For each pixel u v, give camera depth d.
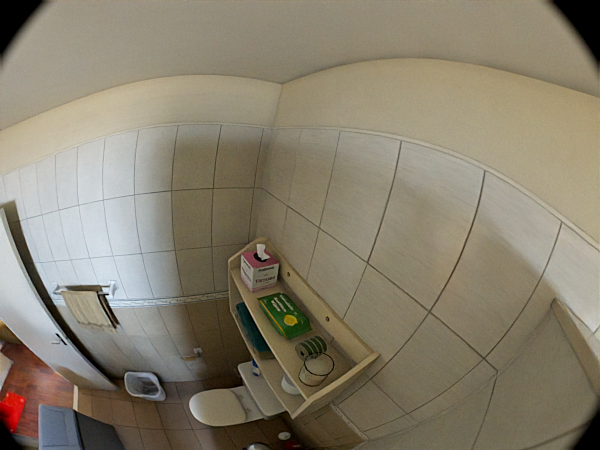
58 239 0.347
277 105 0.803
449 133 0.246
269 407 0.858
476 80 0.126
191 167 0.747
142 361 0.977
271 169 0.867
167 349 1.080
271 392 0.975
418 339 0.333
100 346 0.673
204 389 1.353
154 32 0.112
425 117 0.282
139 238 0.729
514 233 0.151
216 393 1.074
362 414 0.446
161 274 0.869
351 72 0.411
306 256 0.690
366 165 0.441
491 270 0.199
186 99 0.577
